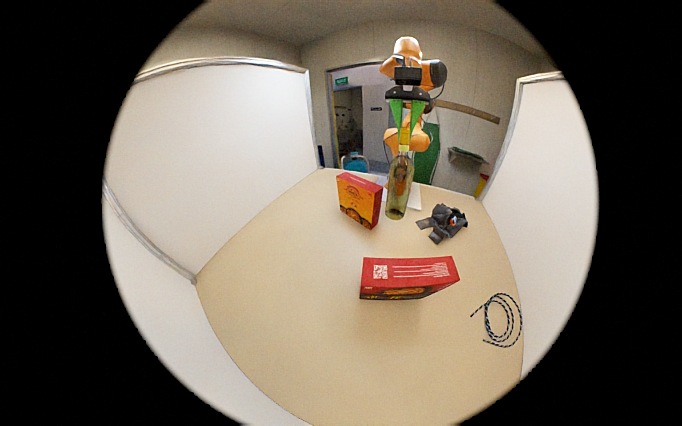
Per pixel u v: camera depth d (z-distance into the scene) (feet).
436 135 3.750
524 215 0.832
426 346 0.573
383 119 7.391
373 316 0.909
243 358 0.384
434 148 4.033
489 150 2.981
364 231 1.803
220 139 1.177
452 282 0.565
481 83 1.782
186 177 0.834
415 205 2.128
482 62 1.246
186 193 0.867
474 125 2.848
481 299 0.741
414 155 4.611
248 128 1.551
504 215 1.301
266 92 1.536
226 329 0.565
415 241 1.587
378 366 0.505
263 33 1.455
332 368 0.502
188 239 0.908
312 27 1.907
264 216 2.127
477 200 2.174
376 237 1.704
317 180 3.172
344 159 13.072
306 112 2.655
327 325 0.847
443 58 1.921
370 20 1.680
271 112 1.830
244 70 0.962
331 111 5.121
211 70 0.532
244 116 1.394
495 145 2.726
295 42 2.642
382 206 2.234
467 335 0.506
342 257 1.481
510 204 1.180
